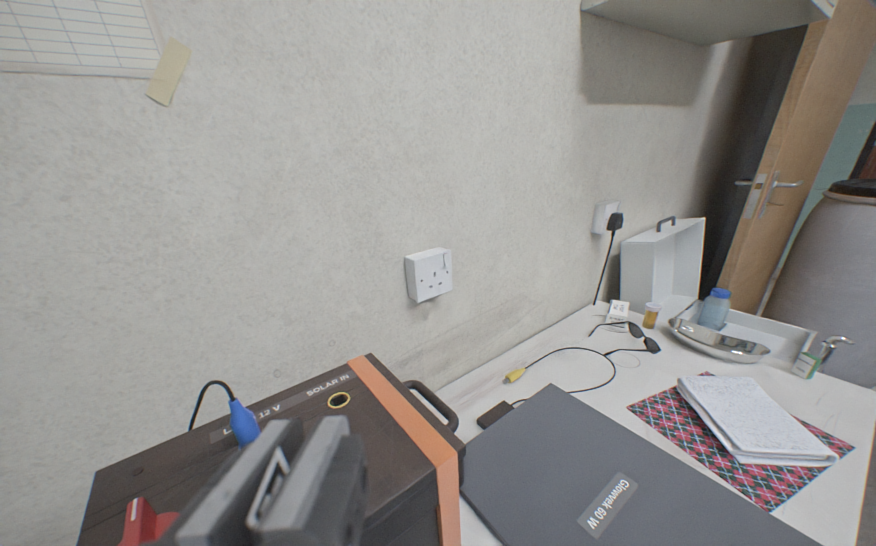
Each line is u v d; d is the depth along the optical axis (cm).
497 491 49.1
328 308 53.0
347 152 46.9
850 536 42.8
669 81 95.6
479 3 51.8
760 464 52.1
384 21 44.3
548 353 82.0
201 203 38.7
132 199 35.0
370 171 49.9
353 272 53.6
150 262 37.6
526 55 60.8
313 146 44.0
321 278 50.6
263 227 43.5
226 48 35.6
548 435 57.7
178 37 33.2
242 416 31.1
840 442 54.9
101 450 40.6
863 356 141.9
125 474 30.7
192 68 34.5
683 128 111.5
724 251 188.3
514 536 43.4
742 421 56.2
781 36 140.9
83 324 35.8
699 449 55.2
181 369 43.0
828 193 144.2
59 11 28.4
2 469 35.7
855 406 61.8
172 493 28.7
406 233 57.4
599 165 87.5
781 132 102.2
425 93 51.2
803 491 48.2
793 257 156.2
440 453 30.6
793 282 155.0
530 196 74.5
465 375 77.0
